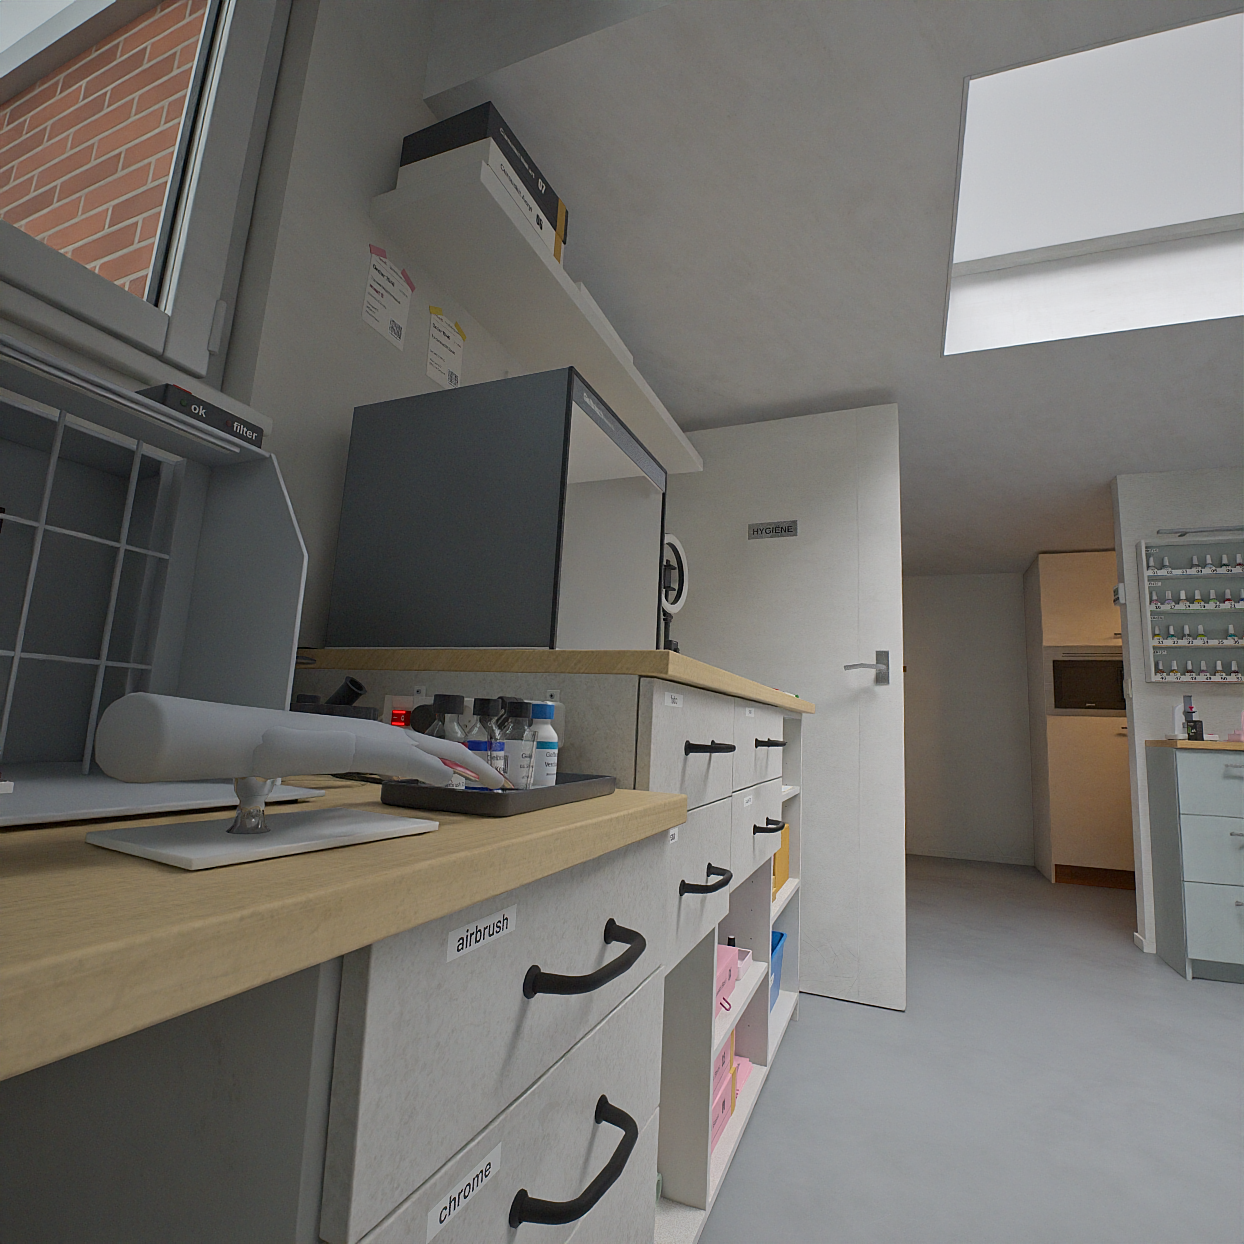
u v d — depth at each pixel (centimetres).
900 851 204.0
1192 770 237.8
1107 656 393.6
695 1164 102.3
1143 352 200.1
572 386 90.9
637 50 117.3
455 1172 36.0
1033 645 437.1
